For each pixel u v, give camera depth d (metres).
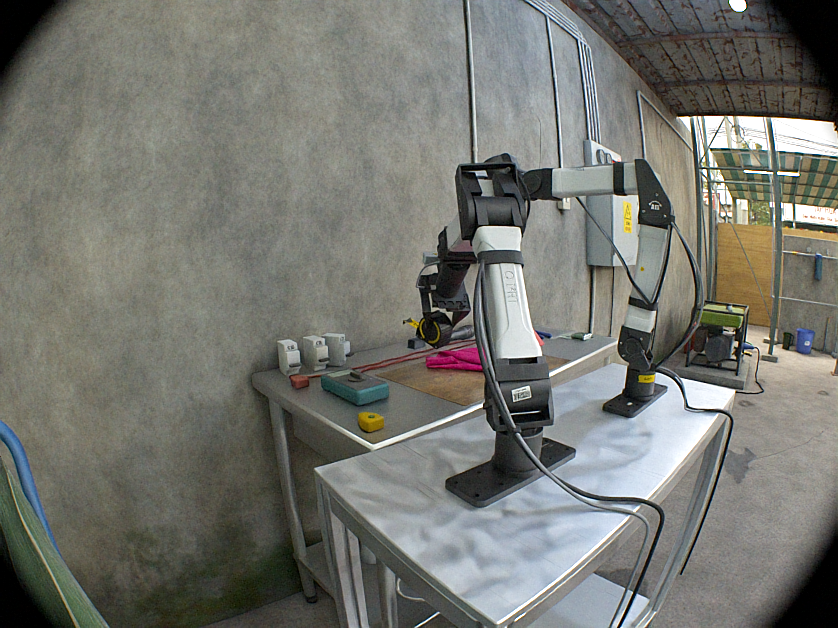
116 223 0.779
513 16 1.624
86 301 0.750
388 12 1.180
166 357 0.901
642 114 2.863
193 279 0.930
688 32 2.043
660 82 3.119
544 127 1.843
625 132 2.581
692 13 1.797
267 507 1.121
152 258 0.853
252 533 1.089
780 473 1.539
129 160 0.773
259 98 0.965
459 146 1.473
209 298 0.964
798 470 1.499
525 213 0.617
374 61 1.180
